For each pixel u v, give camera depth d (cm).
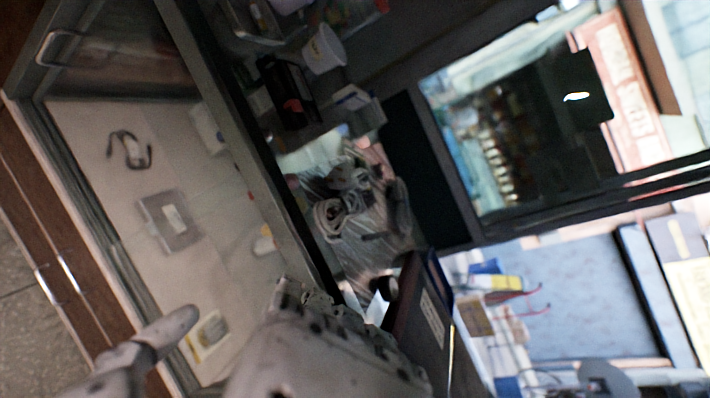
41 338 76.6
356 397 8.5
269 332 9.5
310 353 9.1
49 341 77.6
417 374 12.8
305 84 47.2
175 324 11.9
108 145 67.2
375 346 13.0
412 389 10.6
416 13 164.5
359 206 49.7
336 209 46.5
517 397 398.1
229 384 8.3
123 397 8.0
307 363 8.6
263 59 41.5
